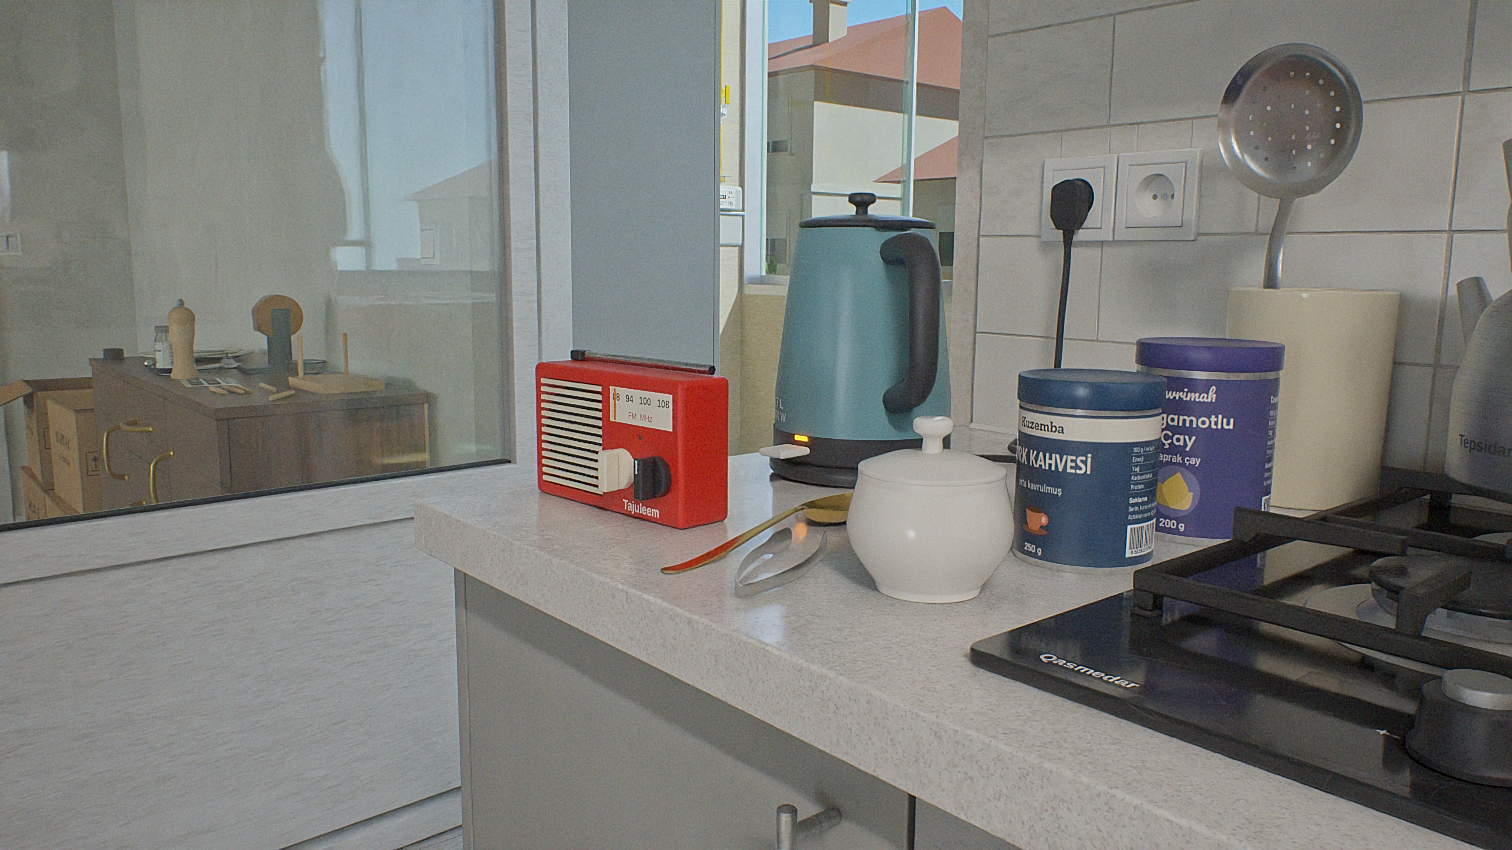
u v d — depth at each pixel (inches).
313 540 72.87
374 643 76.69
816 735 19.34
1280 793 14.80
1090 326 42.47
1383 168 34.10
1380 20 33.79
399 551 77.18
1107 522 24.88
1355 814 14.26
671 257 98.01
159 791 68.04
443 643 80.40
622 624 23.90
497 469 80.87
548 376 32.07
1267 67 31.49
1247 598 19.58
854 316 33.61
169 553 66.08
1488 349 24.93
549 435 32.61
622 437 29.90
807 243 34.60
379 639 76.91
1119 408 24.45
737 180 161.12
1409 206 33.65
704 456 28.84
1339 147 30.50
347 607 75.03
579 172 90.96
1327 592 22.60
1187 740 16.31
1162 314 40.15
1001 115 44.73
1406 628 17.73
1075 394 24.58
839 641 20.49
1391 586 20.04
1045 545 25.47
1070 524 25.05
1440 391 33.46
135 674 66.32
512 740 31.16
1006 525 22.69
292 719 73.30
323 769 75.20
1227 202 37.94
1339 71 29.85
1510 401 24.02
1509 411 24.04
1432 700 14.93
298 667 73.17
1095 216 41.45
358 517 73.97
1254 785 15.02
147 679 66.82
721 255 160.89
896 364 33.73
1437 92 32.79
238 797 71.44
